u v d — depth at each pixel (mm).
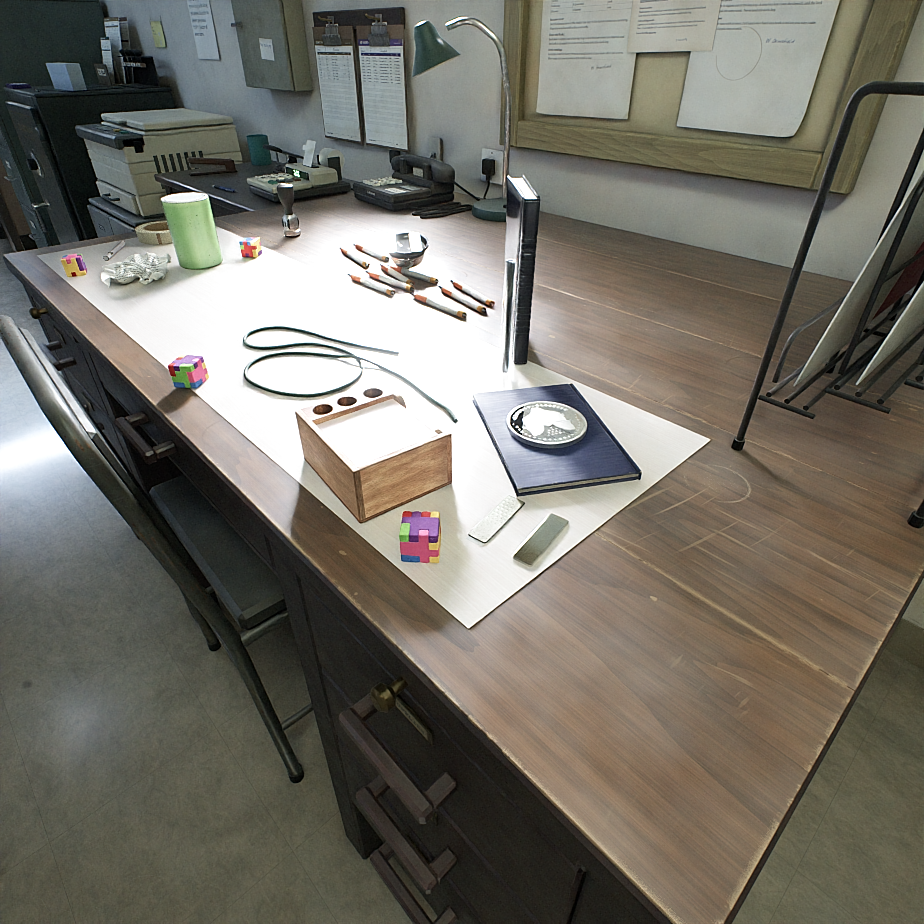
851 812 1060
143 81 2897
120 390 896
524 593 470
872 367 544
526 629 441
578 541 517
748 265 1156
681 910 298
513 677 408
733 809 338
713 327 906
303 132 2219
